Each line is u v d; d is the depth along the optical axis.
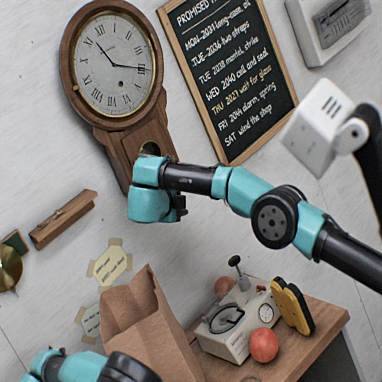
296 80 2.130
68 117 1.700
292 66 2.116
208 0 1.907
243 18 1.983
